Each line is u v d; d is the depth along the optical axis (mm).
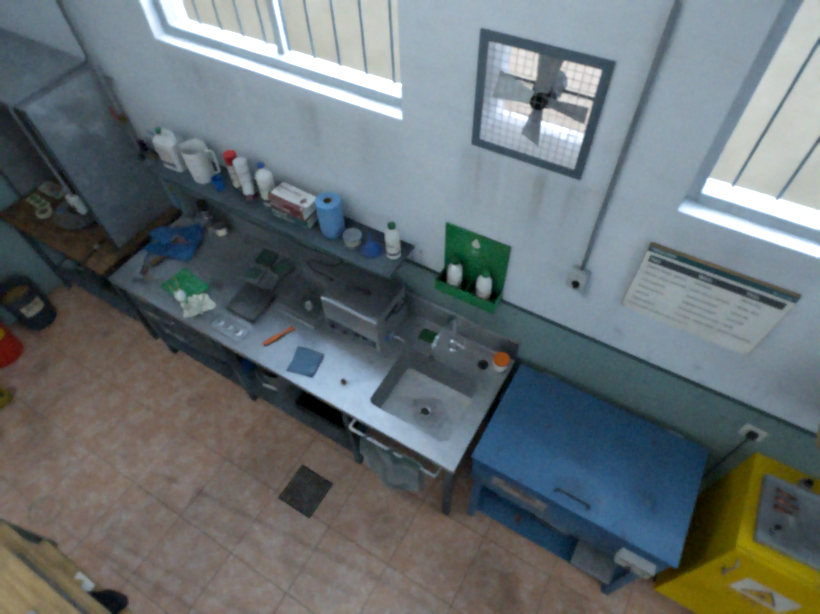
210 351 3146
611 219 1792
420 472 2549
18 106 2559
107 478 3275
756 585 2143
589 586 2852
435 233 2334
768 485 2162
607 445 2349
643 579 2865
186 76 2462
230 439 3406
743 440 2249
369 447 2613
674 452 2322
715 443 2362
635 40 1358
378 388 2653
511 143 1820
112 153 3036
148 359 3784
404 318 2862
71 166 2860
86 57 2757
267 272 3107
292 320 2896
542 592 2841
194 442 3401
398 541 3013
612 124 1551
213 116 2580
